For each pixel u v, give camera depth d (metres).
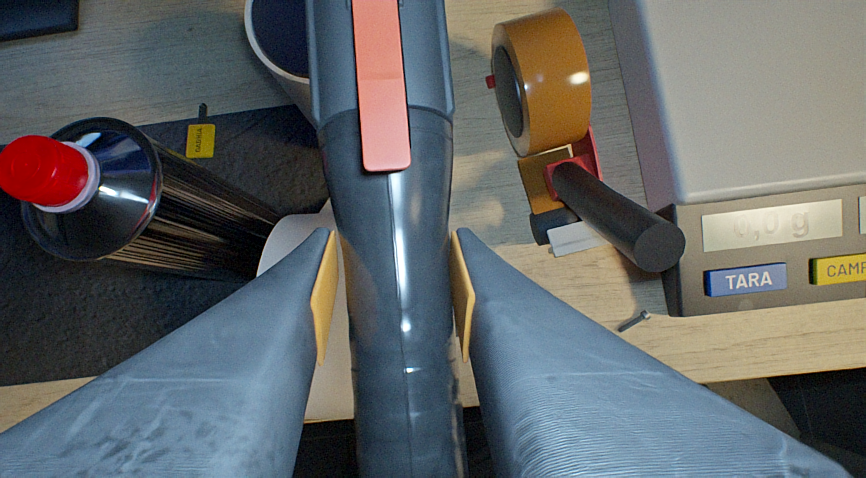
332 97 0.092
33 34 0.499
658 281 0.413
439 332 0.092
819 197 0.362
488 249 0.096
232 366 0.061
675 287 0.378
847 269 0.363
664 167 0.372
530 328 0.071
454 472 0.089
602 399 0.058
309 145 0.458
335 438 1.274
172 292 0.443
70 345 0.442
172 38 0.494
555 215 0.399
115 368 0.061
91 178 0.241
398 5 0.093
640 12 0.384
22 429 0.051
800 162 0.350
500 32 0.353
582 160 0.374
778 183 0.349
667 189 0.371
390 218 0.091
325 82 0.093
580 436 0.053
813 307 0.399
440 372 0.090
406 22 0.093
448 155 0.099
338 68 0.091
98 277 0.451
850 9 0.368
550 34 0.326
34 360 0.442
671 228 0.243
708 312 0.376
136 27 0.499
